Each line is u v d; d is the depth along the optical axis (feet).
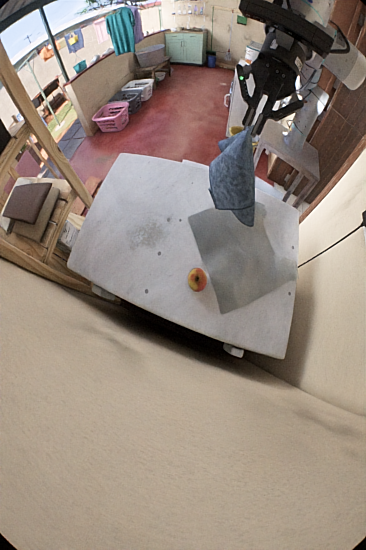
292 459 0.298
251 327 1.582
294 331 2.043
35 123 0.861
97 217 1.941
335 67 0.300
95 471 0.165
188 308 1.649
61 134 7.072
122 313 3.009
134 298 1.685
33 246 1.718
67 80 3.434
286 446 0.382
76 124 7.123
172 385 0.803
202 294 1.678
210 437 0.430
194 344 3.190
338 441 0.312
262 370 2.461
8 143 0.708
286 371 1.901
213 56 8.004
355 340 0.872
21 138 0.822
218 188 1.024
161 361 1.174
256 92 0.550
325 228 1.732
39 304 0.809
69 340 0.672
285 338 1.531
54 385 0.323
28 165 2.543
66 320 0.906
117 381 0.584
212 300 1.661
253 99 0.583
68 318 0.969
